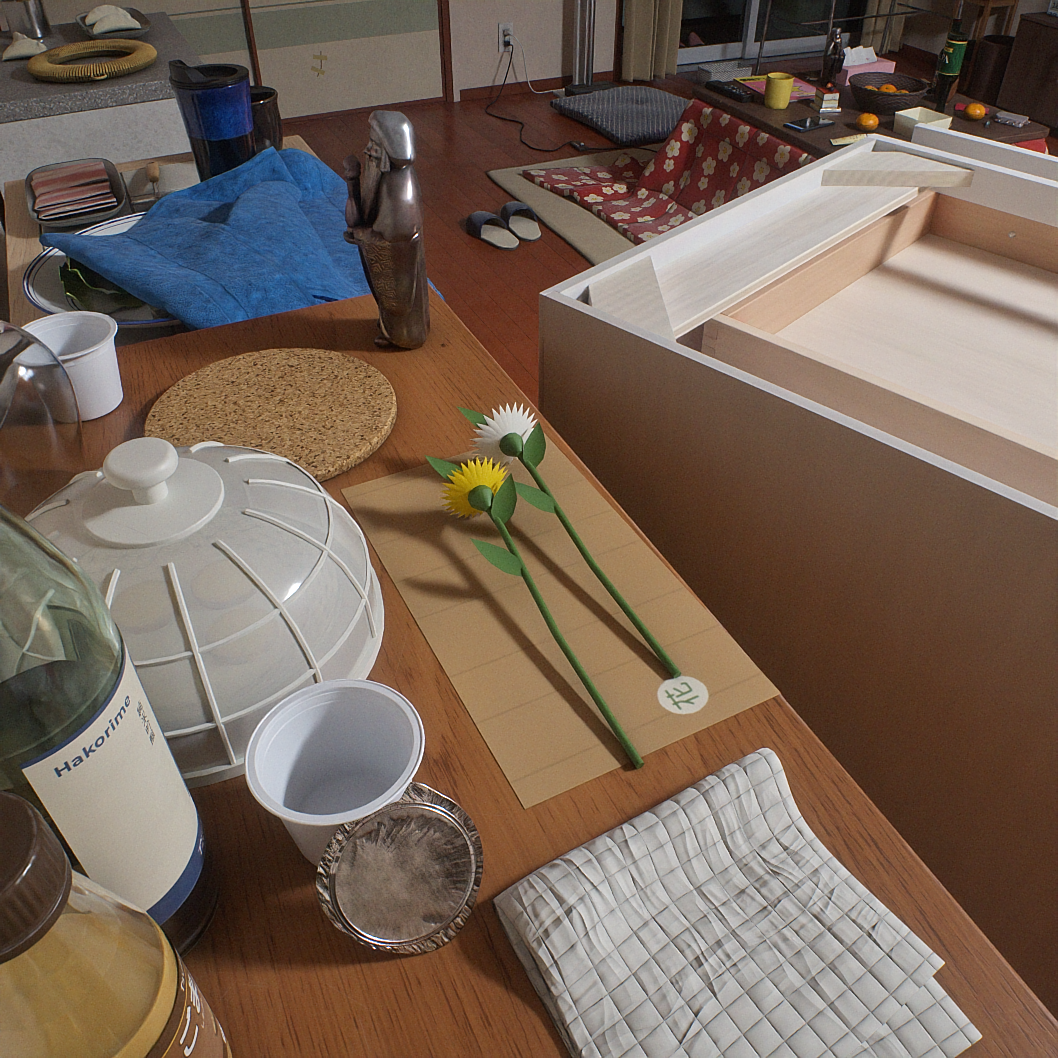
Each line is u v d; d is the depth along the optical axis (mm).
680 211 3021
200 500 446
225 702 420
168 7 3496
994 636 636
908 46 4861
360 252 728
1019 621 616
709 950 373
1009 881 736
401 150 652
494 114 4014
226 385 689
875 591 691
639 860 390
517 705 475
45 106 1322
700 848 401
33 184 1151
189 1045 292
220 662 415
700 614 524
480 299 2674
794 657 788
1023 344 992
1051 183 1005
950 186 1060
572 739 459
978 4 4168
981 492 591
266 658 427
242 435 640
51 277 935
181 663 409
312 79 3851
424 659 499
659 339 730
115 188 1158
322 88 3890
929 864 793
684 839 399
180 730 416
